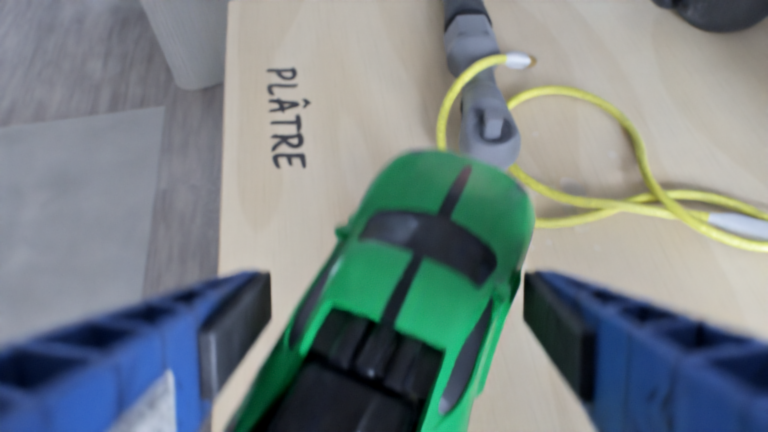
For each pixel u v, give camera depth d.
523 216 0.102
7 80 1.690
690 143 0.399
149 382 0.057
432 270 0.087
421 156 0.112
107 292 1.256
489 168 0.113
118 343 0.062
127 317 0.069
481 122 0.375
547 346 0.085
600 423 0.068
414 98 0.437
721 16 0.439
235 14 0.511
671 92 0.430
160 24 1.457
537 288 0.091
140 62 1.714
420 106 0.432
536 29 0.481
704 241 0.352
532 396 0.300
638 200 0.364
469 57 0.413
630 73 0.444
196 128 1.539
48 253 1.324
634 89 0.433
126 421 0.051
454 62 0.422
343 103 0.437
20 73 1.706
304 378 0.077
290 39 0.486
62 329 0.060
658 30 0.474
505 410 0.296
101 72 1.694
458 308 0.083
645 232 0.357
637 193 0.375
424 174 0.108
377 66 0.461
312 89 0.448
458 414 0.079
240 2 0.521
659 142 0.401
